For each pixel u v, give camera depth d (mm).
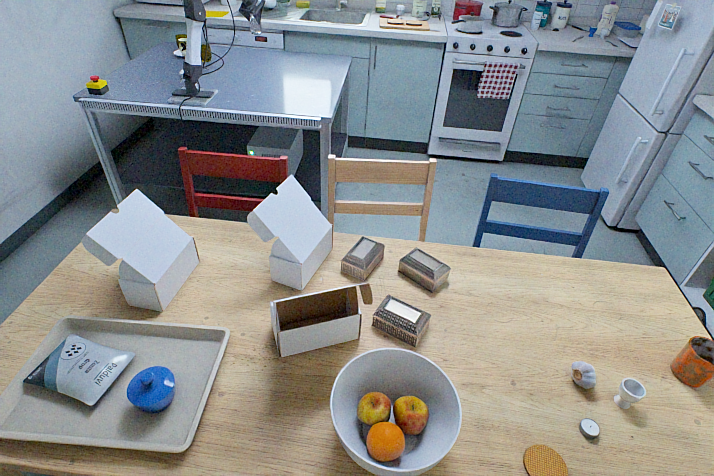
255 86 2324
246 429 874
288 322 1084
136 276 1041
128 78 2330
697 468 854
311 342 1011
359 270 1206
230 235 1353
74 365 920
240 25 2868
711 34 1984
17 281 2164
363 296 956
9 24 2169
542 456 853
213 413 897
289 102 2173
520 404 945
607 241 2645
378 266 1272
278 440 859
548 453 858
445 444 811
